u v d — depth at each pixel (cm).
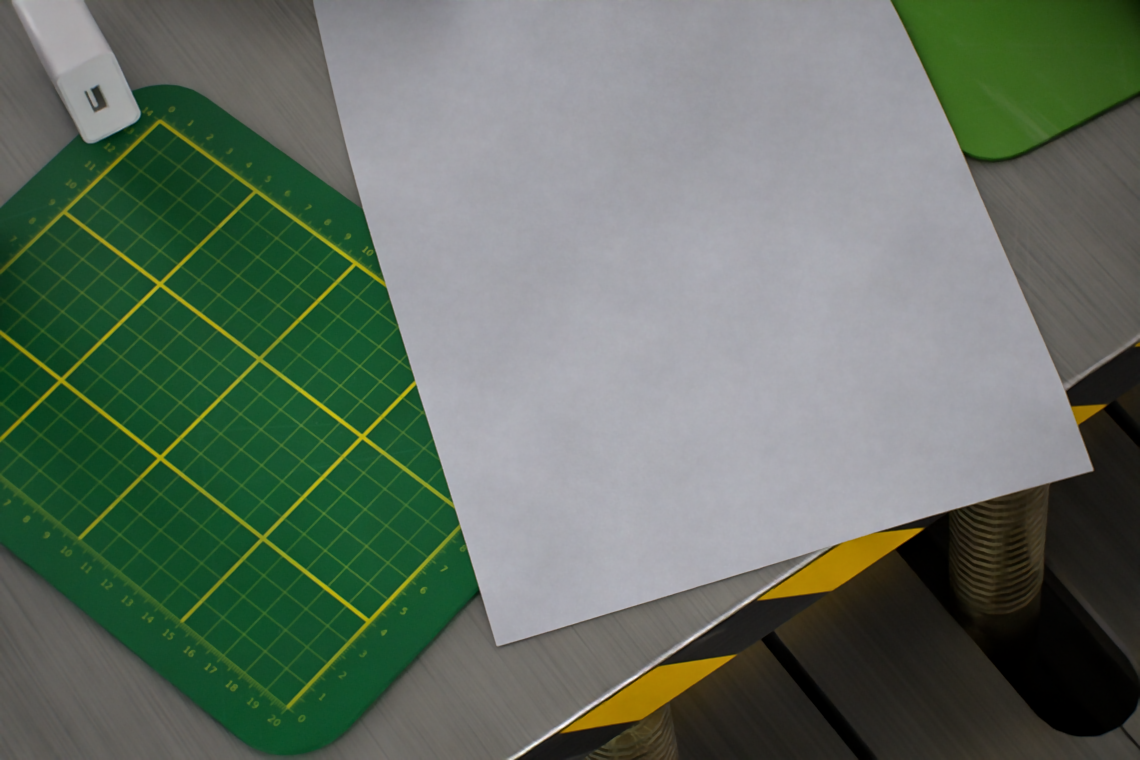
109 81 117.2
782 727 122.2
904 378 111.4
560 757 108.0
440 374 112.9
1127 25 117.3
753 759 121.7
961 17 118.3
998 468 109.5
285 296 115.2
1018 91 116.4
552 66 118.0
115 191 118.2
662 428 111.3
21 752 107.8
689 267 114.4
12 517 111.9
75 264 116.8
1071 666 135.2
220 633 108.9
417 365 113.2
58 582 110.5
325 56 120.5
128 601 109.9
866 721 122.0
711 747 122.1
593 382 112.2
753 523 109.2
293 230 116.6
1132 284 112.4
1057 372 111.0
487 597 108.6
